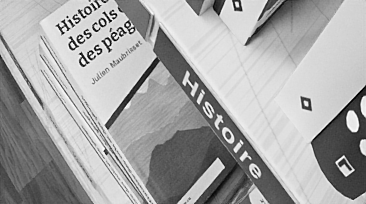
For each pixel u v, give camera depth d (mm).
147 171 380
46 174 524
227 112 183
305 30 213
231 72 189
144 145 389
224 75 188
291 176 176
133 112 400
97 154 450
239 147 188
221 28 198
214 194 467
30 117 548
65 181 528
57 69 423
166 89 419
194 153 399
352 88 150
